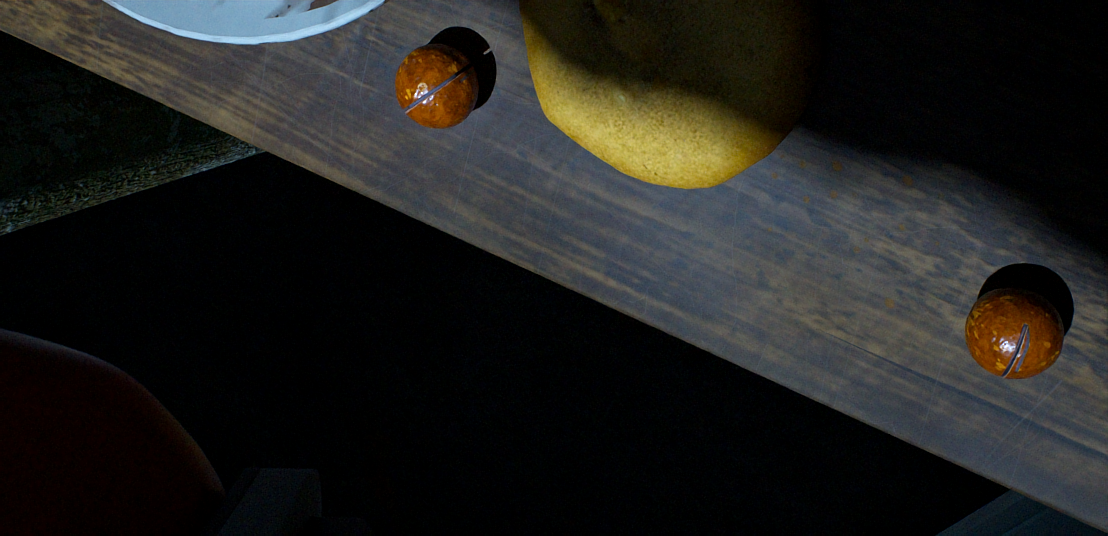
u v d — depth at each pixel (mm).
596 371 1410
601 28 399
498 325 1438
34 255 1645
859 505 1343
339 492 1569
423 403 1497
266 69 459
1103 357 384
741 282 417
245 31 435
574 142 425
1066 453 394
